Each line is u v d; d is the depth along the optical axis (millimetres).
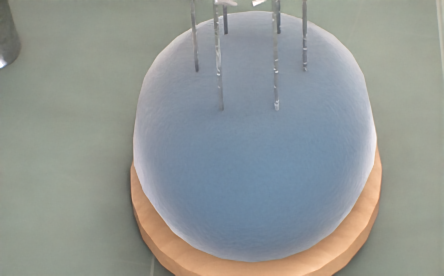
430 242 416
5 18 471
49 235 428
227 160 387
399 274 409
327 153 391
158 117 402
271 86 397
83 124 459
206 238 395
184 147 393
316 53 408
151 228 415
